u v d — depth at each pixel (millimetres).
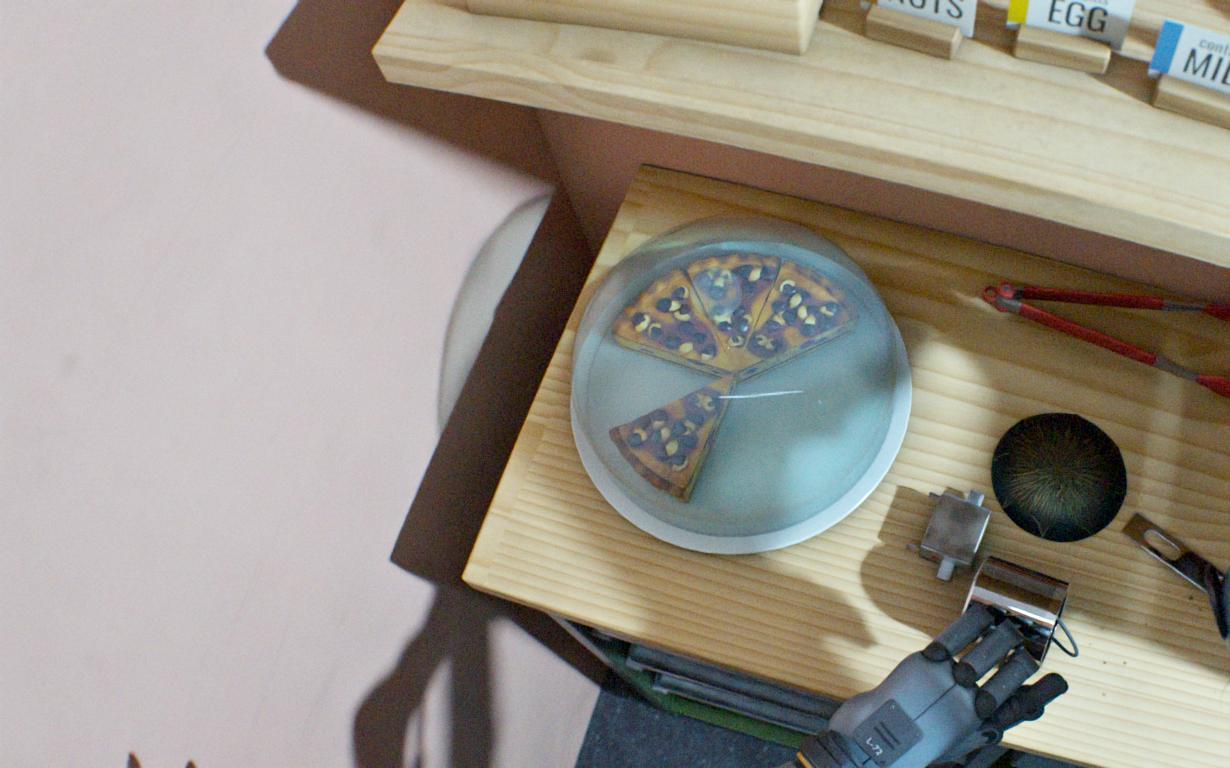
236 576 714
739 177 1020
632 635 861
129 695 613
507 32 548
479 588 886
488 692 1255
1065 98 532
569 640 1516
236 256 634
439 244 896
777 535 878
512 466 910
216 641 703
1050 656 856
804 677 847
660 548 885
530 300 1114
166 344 588
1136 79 539
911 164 524
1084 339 956
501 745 1335
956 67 539
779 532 879
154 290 565
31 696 520
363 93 722
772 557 884
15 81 419
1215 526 900
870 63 539
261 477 721
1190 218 506
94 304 518
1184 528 899
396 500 934
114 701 598
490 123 922
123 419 564
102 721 588
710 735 1701
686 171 1034
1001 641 719
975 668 701
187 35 529
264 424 711
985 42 546
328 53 666
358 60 703
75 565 544
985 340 964
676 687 1491
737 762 1685
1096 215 519
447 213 895
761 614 866
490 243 990
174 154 550
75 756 565
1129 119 528
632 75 535
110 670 590
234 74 580
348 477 843
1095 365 956
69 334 504
